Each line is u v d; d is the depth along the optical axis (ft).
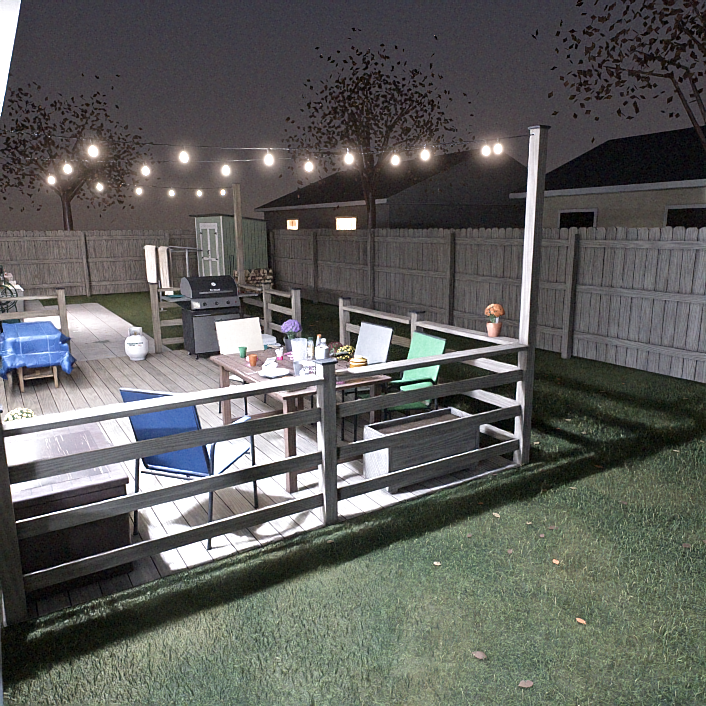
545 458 15.603
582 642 8.759
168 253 37.918
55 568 9.589
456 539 11.618
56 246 52.050
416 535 11.778
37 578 9.471
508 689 7.888
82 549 10.086
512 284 29.670
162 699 7.783
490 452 14.587
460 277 32.880
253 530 12.009
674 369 23.222
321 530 12.005
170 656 8.526
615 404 20.226
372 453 13.887
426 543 11.419
